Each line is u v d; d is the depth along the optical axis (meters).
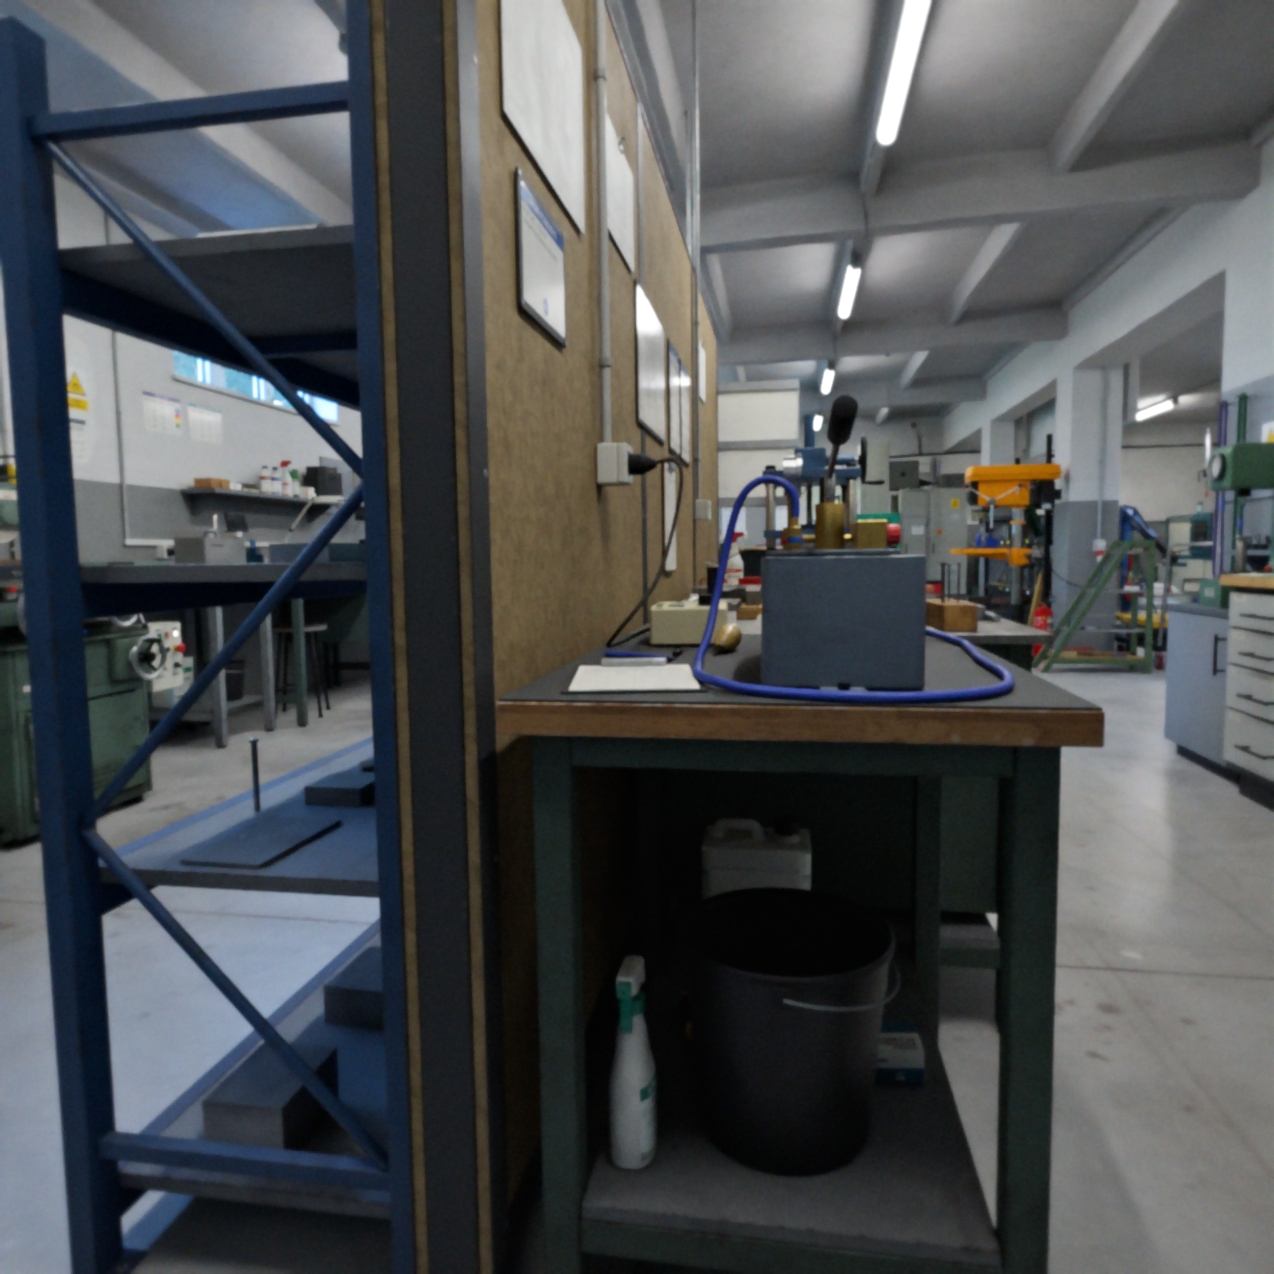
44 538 1.071
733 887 1.509
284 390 1.021
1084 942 2.112
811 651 0.971
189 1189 1.174
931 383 10.527
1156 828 2.964
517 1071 1.114
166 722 1.083
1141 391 10.118
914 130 4.289
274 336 1.454
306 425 6.266
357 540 7.011
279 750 4.365
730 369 8.945
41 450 1.064
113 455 4.469
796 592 0.968
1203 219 5.006
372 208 0.968
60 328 1.091
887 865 1.754
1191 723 3.807
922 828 1.575
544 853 0.984
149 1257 1.194
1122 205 4.579
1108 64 3.721
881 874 1.758
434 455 0.947
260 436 5.718
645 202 2.124
